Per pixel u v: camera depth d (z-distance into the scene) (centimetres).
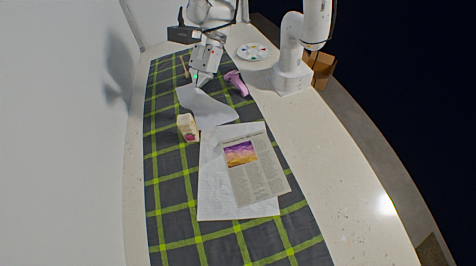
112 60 60.7
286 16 45.5
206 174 49.0
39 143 22.5
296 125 55.5
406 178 109.5
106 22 57.7
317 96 62.0
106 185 41.1
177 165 51.5
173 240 39.1
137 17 86.0
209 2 33.6
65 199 25.5
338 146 49.4
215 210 42.8
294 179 45.5
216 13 36.3
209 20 37.1
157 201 45.5
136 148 56.8
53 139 26.4
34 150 21.0
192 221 41.8
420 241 79.3
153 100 70.0
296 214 40.2
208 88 70.0
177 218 42.5
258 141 53.4
